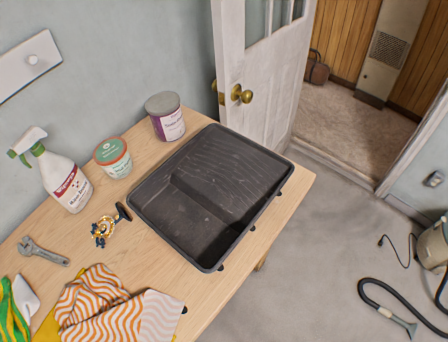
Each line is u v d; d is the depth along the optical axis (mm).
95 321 406
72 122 603
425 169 1146
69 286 466
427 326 980
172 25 693
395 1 1322
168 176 619
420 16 1261
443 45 1359
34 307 425
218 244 524
